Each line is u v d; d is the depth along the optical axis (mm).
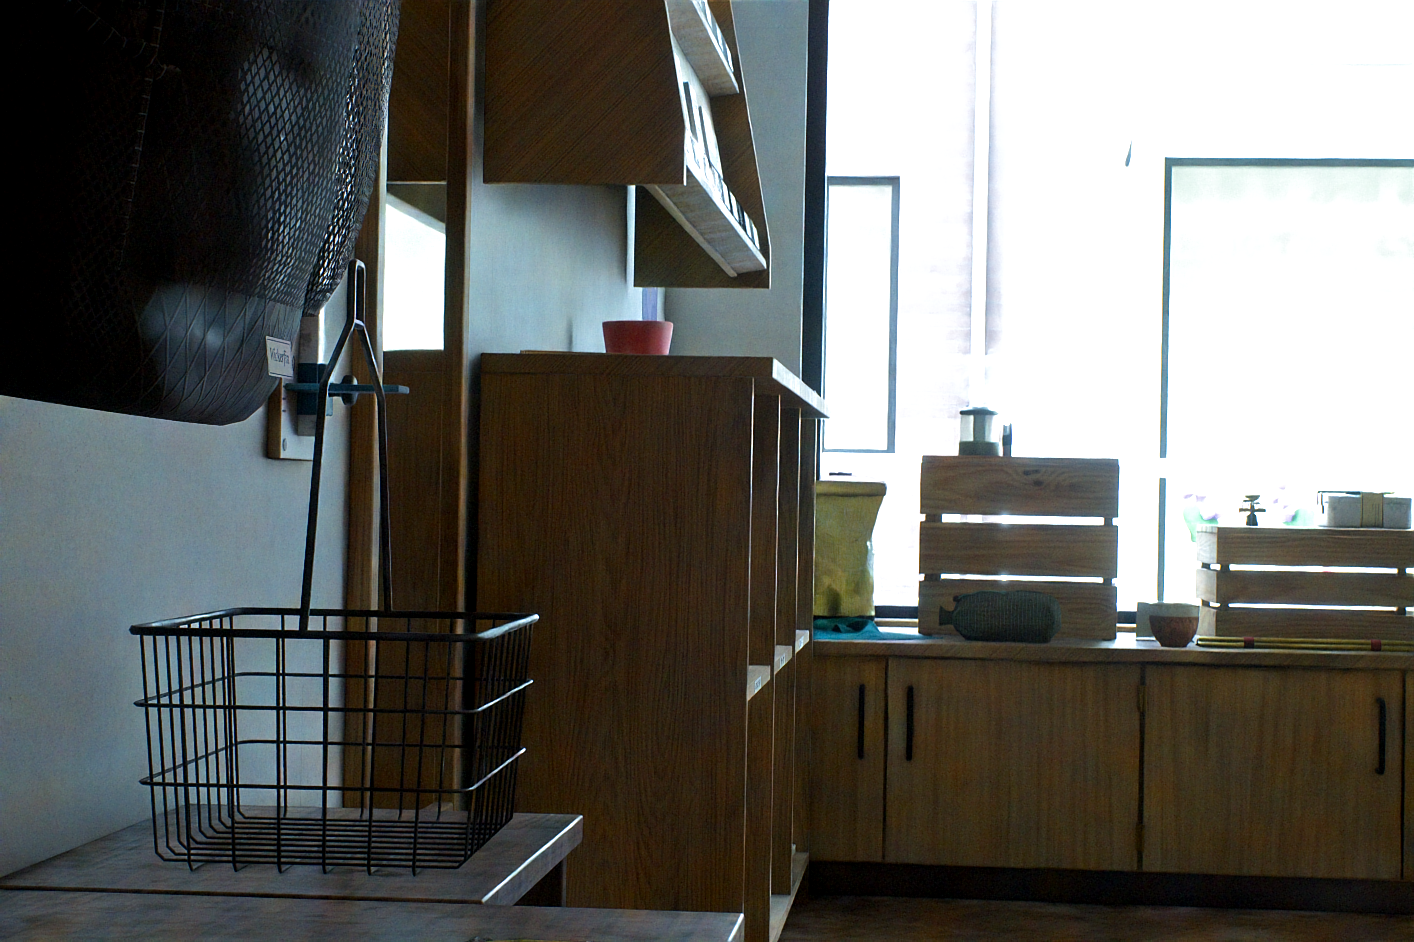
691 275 4587
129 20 1096
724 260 4318
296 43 1141
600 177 3091
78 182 1081
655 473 3078
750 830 3563
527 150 3100
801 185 5203
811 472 4564
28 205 1073
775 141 5209
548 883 1914
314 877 1602
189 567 1974
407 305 2688
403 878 1605
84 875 1594
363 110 1221
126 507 1820
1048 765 4596
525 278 3505
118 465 1801
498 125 3103
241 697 2126
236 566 2104
